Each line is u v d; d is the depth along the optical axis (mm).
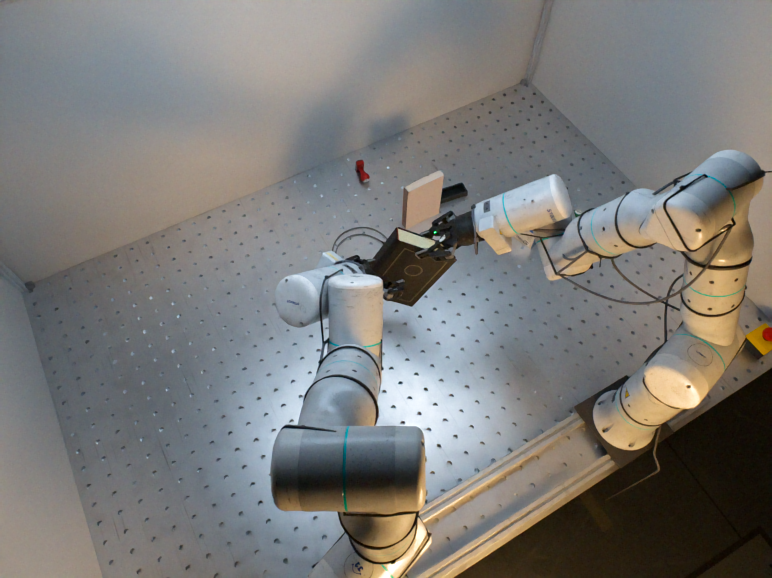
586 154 2035
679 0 1523
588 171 1995
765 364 1635
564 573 2104
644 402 1285
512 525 1385
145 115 1503
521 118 2123
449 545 1390
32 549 1104
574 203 1923
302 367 1619
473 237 1312
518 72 2163
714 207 907
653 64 1683
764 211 1569
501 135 2078
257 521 1414
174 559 1369
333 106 1817
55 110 1371
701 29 1503
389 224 1873
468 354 1643
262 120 1715
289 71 1628
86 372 1606
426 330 1681
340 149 1990
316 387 799
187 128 1601
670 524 2192
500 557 2130
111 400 1566
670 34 1591
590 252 1153
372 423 795
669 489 2257
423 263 1436
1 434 1199
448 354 1643
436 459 1493
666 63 1643
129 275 1767
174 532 1399
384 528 734
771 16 1336
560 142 2063
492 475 1444
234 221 1875
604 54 1832
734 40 1438
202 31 1405
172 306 1714
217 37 1437
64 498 1348
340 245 1830
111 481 1459
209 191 1829
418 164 2005
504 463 1464
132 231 1793
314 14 1527
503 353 1646
